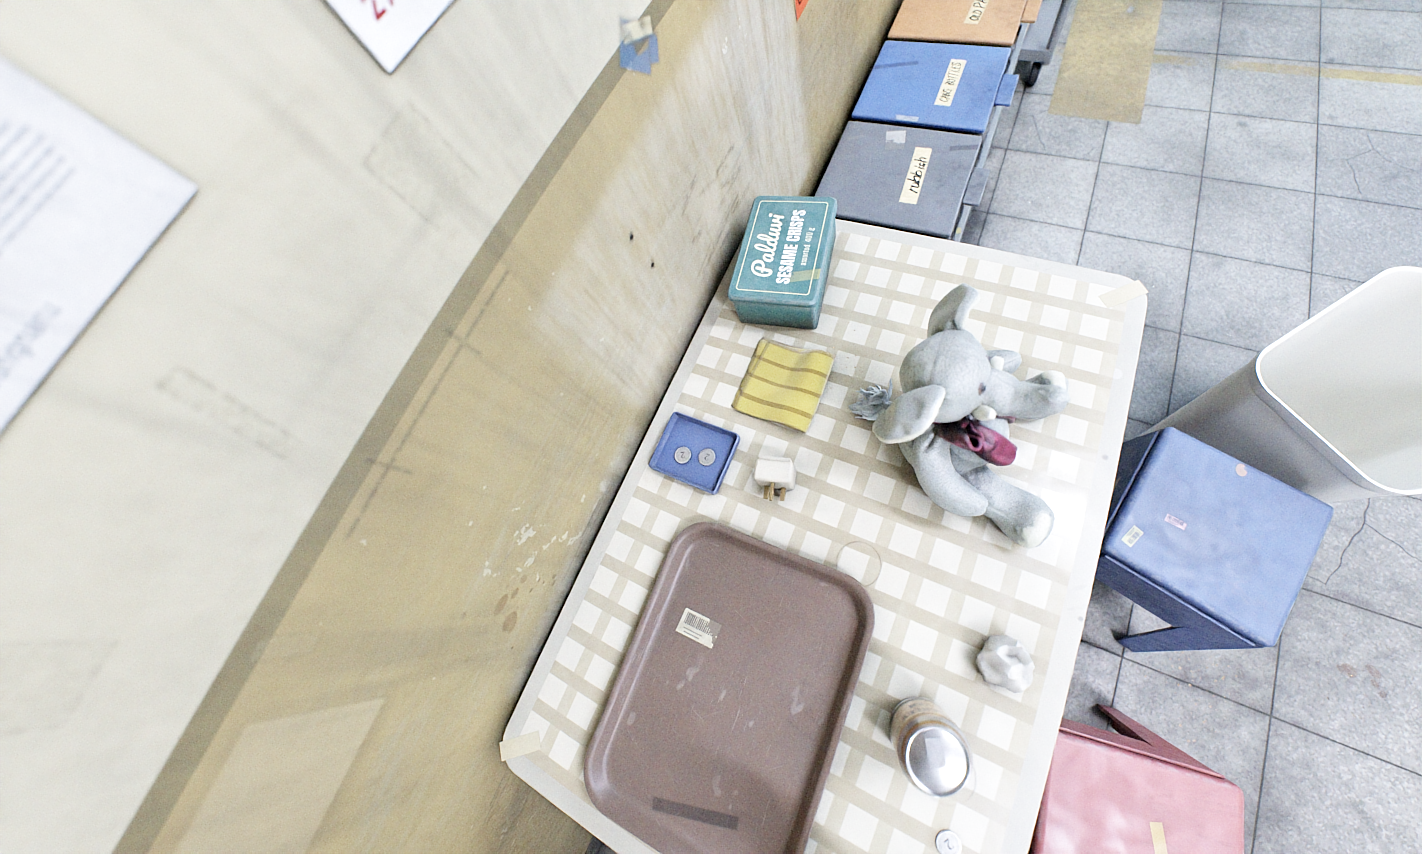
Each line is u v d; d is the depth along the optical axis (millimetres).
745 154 738
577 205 460
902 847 463
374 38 266
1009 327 634
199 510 262
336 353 306
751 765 518
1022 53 1582
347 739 398
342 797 410
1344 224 1258
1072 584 512
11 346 184
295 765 360
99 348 209
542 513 559
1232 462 766
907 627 536
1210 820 617
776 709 533
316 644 350
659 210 584
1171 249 1351
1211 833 612
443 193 338
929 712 428
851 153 1036
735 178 733
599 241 505
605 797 528
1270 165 1370
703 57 563
